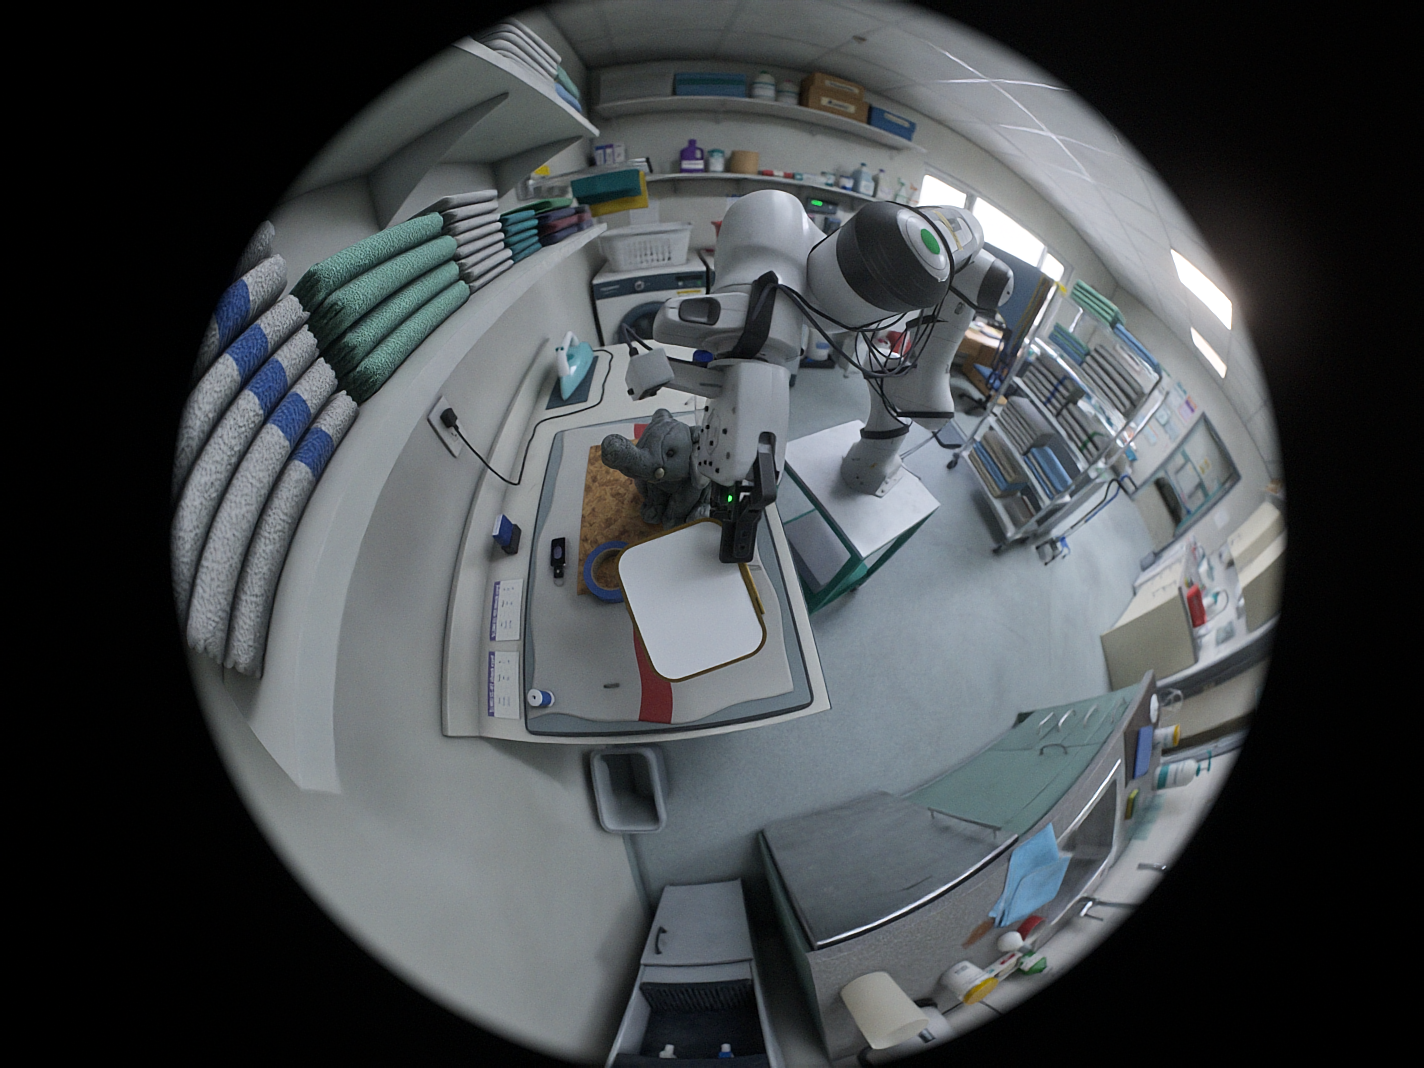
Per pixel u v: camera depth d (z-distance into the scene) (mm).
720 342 239
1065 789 321
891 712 1198
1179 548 822
